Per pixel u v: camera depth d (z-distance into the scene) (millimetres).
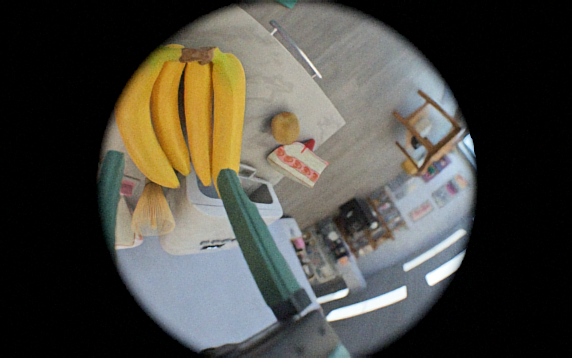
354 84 1158
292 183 2250
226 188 107
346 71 1020
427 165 1711
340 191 3657
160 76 100
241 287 910
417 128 1688
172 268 686
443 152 1603
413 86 1407
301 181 305
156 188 189
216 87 132
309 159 312
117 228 186
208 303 703
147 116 116
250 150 295
